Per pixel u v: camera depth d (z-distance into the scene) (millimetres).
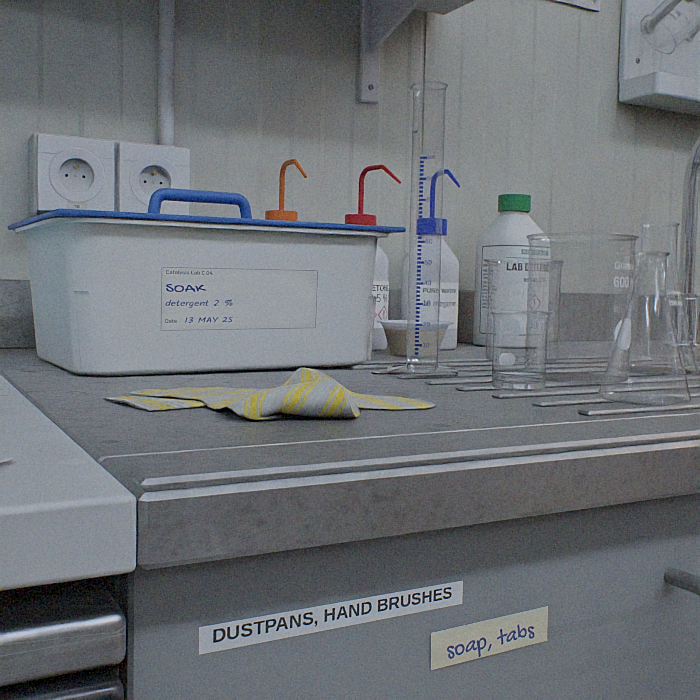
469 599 427
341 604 391
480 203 1296
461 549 423
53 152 944
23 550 294
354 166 1187
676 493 452
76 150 955
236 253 740
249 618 369
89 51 1007
